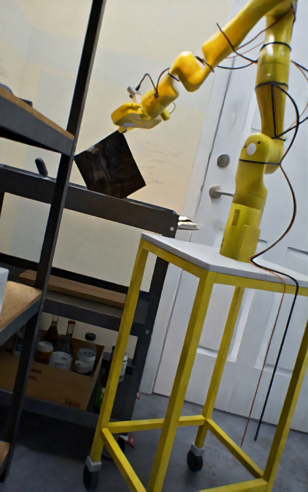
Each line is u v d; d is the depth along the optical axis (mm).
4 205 1870
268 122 1128
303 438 1931
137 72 1793
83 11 1769
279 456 1175
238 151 1828
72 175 1850
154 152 1832
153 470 962
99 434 1226
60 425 1533
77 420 1344
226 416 1942
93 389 1575
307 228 1862
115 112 1245
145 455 1493
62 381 1405
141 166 1840
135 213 1263
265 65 1093
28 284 1522
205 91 1798
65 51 1788
